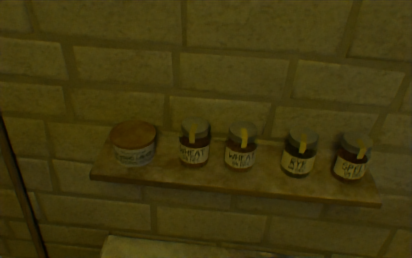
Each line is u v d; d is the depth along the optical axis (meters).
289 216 1.113
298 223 1.124
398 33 0.753
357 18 0.747
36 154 1.057
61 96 0.929
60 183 1.115
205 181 0.823
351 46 0.779
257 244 1.207
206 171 0.849
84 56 0.855
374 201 0.797
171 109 0.918
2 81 0.921
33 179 1.121
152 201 1.131
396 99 0.847
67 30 0.821
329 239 1.154
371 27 0.750
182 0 0.759
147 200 1.128
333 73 0.820
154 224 1.196
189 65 0.843
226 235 1.188
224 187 0.813
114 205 1.156
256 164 0.876
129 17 0.789
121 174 0.829
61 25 0.815
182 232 1.199
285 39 0.785
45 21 0.813
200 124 0.816
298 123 0.909
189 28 0.790
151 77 0.871
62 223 1.239
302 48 0.793
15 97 0.944
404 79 0.816
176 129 0.954
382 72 0.809
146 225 1.200
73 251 1.323
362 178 0.853
